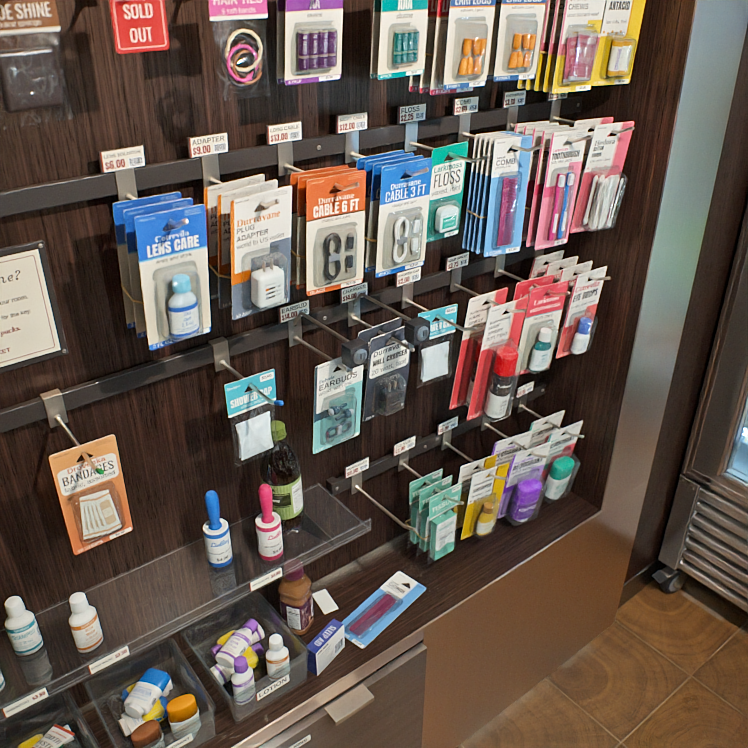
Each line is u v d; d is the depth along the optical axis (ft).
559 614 6.270
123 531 3.557
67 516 3.314
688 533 7.006
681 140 4.584
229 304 3.517
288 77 3.219
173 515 4.266
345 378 3.984
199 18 3.247
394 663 4.861
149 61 3.187
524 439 5.582
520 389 5.812
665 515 7.180
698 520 6.869
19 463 3.542
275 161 3.679
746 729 6.183
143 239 2.931
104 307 3.508
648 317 5.198
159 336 3.210
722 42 4.452
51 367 3.457
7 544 3.668
